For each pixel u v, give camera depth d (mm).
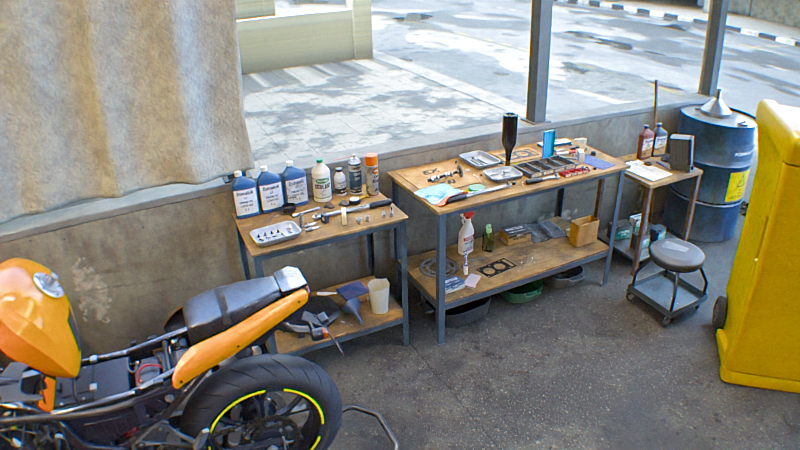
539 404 2586
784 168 2122
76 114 2295
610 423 2452
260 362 1912
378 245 3255
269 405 2100
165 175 2534
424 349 2969
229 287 1821
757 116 2619
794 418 2357
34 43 2052
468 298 2956
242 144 2637
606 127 3713
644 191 3904
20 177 2243
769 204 2278
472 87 8015
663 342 2943
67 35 2136
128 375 1711
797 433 2272
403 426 2489
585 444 2352
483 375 2779
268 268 2988
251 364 1899
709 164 3670
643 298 3164
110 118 2314
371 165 2774
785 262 2265
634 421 2452
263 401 1994
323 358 2914
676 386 2634
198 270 2805
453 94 7665
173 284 2770
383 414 2557
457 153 3243
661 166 3498
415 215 3287
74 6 2086
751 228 2638
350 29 9801
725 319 2898
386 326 2877
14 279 1399
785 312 2355
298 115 6917
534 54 3285
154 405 1690
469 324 3153
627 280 3503
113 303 2655
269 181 2648
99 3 2105
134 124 2407
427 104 7223
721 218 3820
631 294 3271
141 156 2471
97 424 1621
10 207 2251
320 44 9671
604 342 2970
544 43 3239
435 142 3153
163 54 2280
